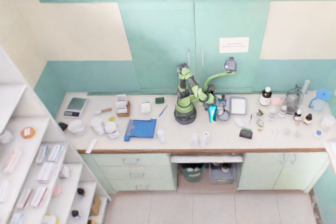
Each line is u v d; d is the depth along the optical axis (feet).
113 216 8.519
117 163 7.303
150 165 7.396
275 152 6.665
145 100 7.541
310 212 8.536
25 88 4.685
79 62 6.968
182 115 6.862
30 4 5.731
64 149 5.938
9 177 4.531
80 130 6.727
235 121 7.034
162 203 8.757
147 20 5.890
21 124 5.197
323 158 7.118
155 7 5.624
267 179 8.103
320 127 6.982
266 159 7.151
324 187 7.763
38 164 5.720
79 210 7.124
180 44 6.384
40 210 5.128
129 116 7.255
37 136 5.026
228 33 6.149
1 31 5.347
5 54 4.146
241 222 8.370
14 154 4.694
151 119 7.099
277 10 5.841
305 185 8.448
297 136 6.820
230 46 6.429
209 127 7.013
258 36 6.213
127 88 7.717
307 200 8.772
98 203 8.149
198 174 8.713
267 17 5.838
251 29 6.068
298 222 8.354
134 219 8.457
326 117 6.830
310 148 6.603
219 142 6.733
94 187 7.509
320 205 8.036
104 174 7.815
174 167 8.491
